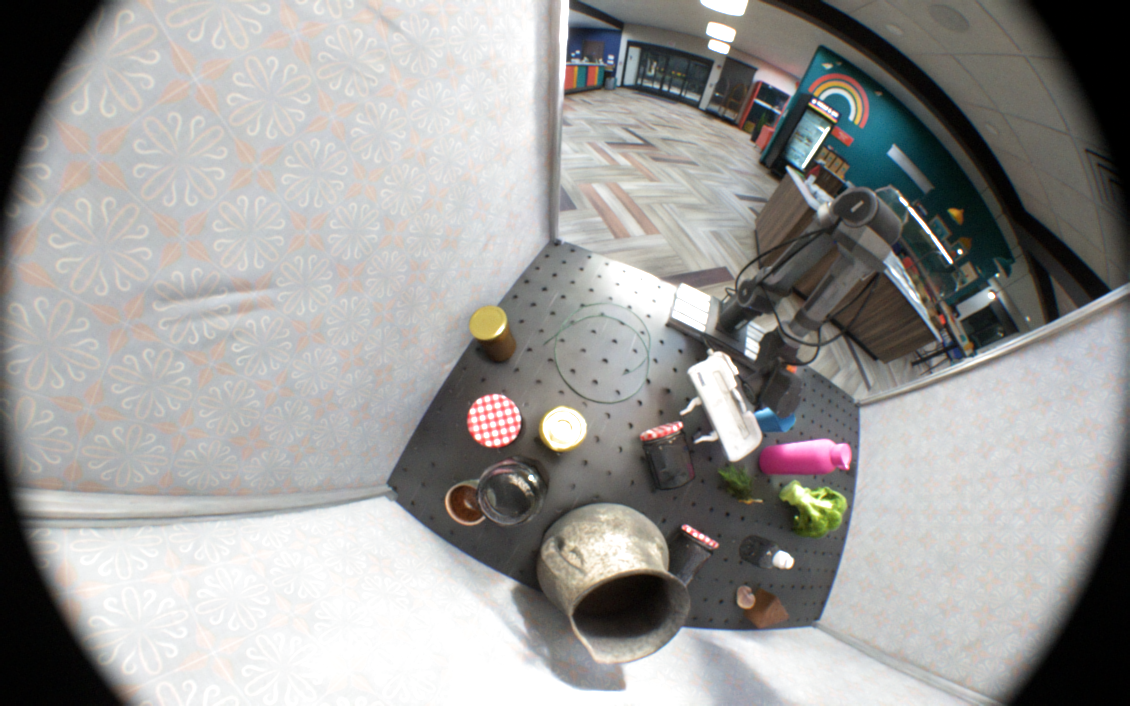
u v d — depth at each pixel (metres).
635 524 0.271
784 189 1.444
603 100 4.715
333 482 0.230
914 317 0.817
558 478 0.412
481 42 0.139
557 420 0.346
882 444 0.319
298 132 0.072
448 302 0.388
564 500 0.393
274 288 0.114
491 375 0.494
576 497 0.396
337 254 0.166
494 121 0.251
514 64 0.199
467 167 0.268
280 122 0.055
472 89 0.185
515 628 0.182
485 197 0.339
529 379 0.495
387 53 0.083
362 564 0.158
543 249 0.654
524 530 0.362
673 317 0.532
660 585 0.201
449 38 0.111
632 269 0.637
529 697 0.075
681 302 0.549
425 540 0.298
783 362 0.304
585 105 4.175
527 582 0.311
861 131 1.490
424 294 0.323
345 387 0.233
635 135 3.140
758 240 1.852
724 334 0.510
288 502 0.138
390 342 0.293
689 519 0.372
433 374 0.430
